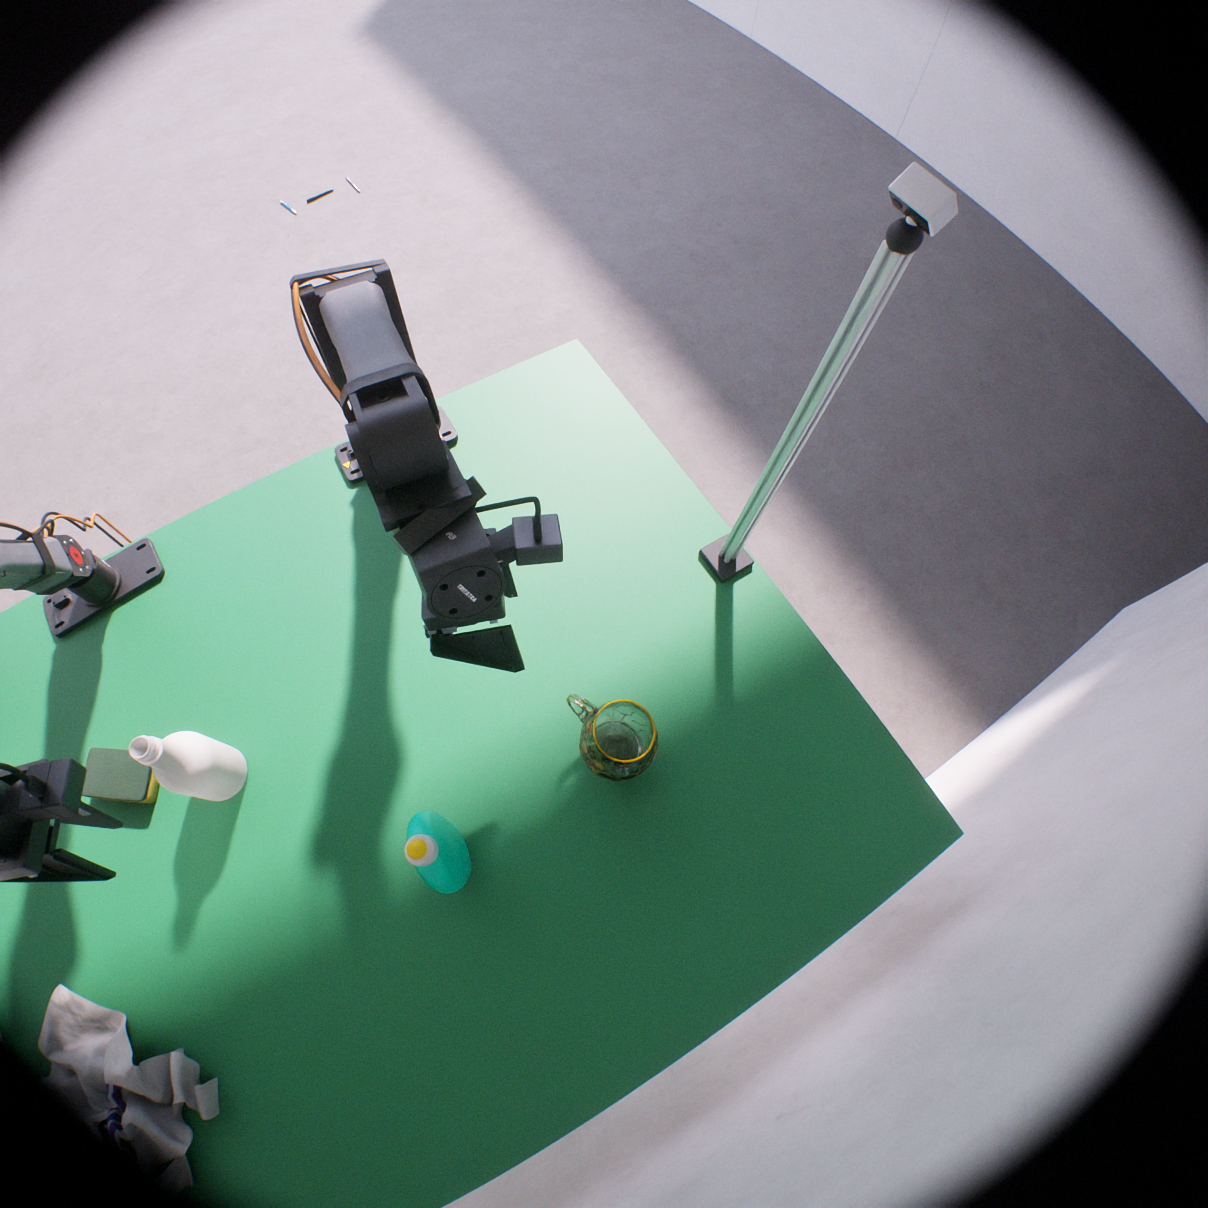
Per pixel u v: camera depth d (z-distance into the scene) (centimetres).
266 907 73.4
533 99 293.3
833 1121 55.2
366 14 334.9
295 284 54.7
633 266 243.9
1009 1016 53.3
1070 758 106.8
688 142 282.2
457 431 102.3
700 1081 80.9
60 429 204.5
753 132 289.1
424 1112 65.3
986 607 190.3
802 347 230.2
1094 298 250.9
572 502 97.8
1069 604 192.0
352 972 71.0
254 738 81.5
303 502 96.0
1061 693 152.7
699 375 222.3
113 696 82.7
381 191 259.0
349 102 289.6
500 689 85.5
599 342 226.7
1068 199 238.0
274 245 243.6
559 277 239.7
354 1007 69.5
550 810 79.5
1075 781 95.7
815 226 260.4
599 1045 69.0
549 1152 83.9
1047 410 224.9
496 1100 66.2
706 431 212.5
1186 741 78.0
